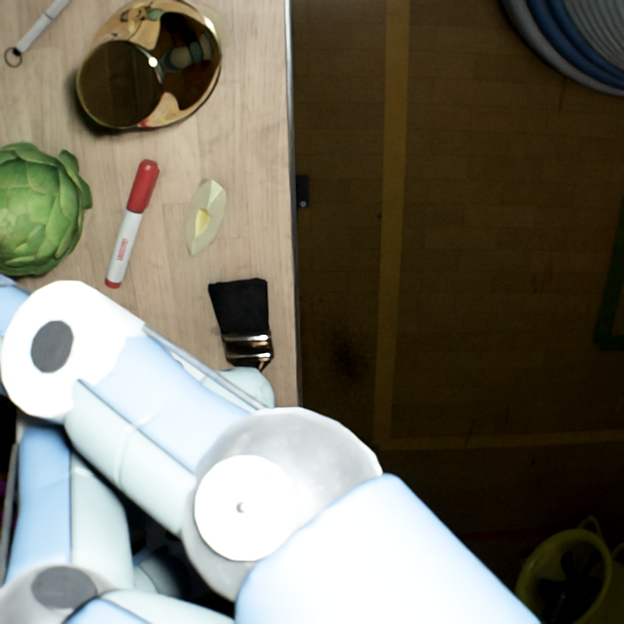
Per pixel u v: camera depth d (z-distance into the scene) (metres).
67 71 0.518
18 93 0.527
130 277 0.626
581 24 1.026
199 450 0.111
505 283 1.600
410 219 1.514
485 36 1.287
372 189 1.477
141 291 0.634
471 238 1.537
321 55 1.318
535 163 1.435
